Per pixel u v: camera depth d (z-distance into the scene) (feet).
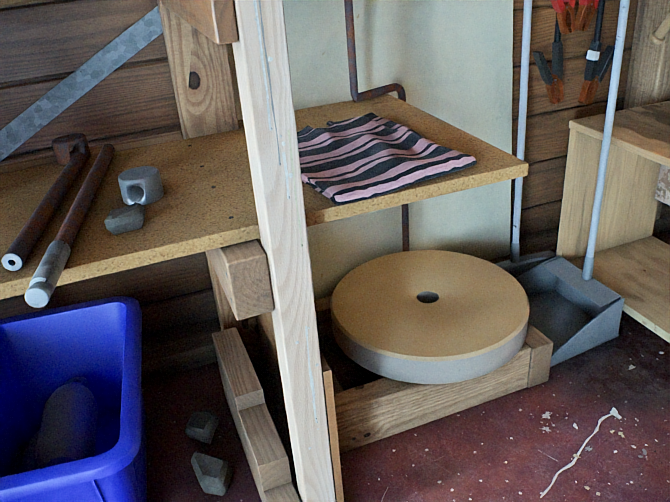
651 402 3.707
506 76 4.459
